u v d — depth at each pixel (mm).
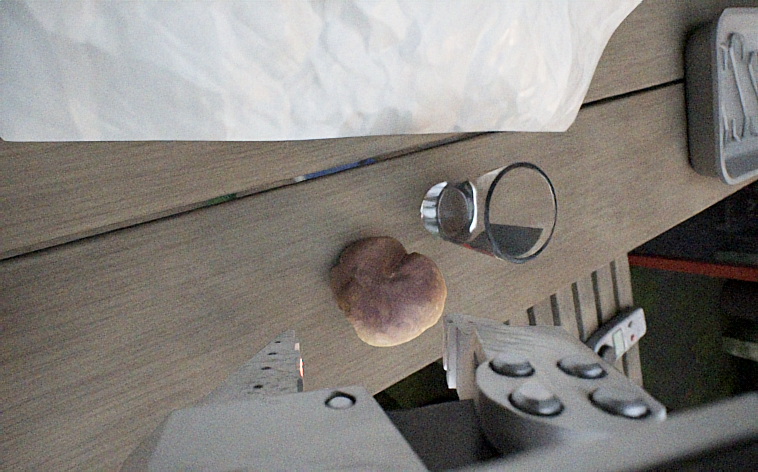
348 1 155
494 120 233
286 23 153
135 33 139
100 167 156
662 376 2051
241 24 148
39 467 154
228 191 180
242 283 185
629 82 318
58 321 153
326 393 58
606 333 734
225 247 181
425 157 229
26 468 152
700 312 2201
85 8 131
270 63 160
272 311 193
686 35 353
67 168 152
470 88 200
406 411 60
